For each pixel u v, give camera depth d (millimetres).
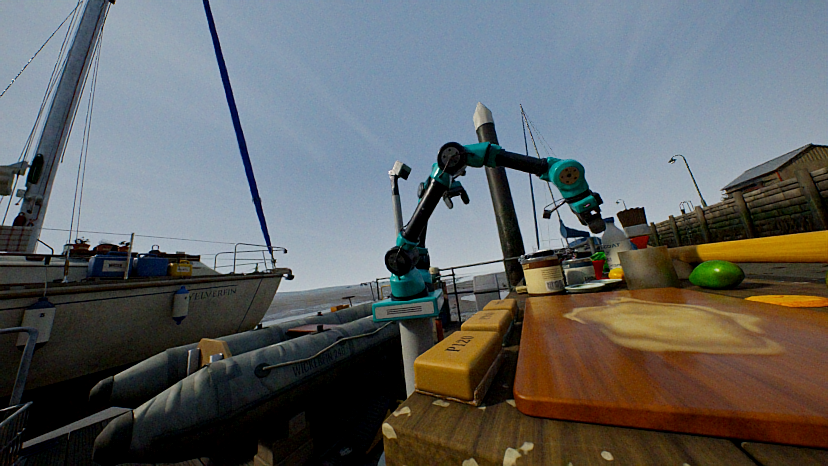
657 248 476
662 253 472
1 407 1715
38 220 2422
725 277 372
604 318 282
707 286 402
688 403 111
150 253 2842
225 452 1204
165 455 695
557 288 604
